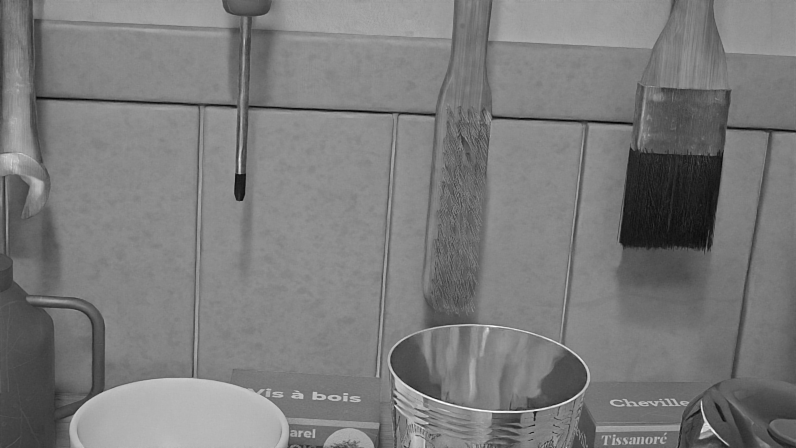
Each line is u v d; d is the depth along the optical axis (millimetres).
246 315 940
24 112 827
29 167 836
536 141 916
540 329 958
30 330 829
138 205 910
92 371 863
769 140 932
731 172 932
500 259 940
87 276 922
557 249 941
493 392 758
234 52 883
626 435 865
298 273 933
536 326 957
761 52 916
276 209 918
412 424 689
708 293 959
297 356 952
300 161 909
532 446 679
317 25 891
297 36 884
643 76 851
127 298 929
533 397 750
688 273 953
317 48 886
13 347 818
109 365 943
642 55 903
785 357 978
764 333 971
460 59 836
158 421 798
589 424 873
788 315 968
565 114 911
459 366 755
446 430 676
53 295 925
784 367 981
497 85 902
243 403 793
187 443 801
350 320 946
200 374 951
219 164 905
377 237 929
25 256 915
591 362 969
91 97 886
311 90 894
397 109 902
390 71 894
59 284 923
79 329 934
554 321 957
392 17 892
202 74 886
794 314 968
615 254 945
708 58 845
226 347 946
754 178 935
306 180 913
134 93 886
